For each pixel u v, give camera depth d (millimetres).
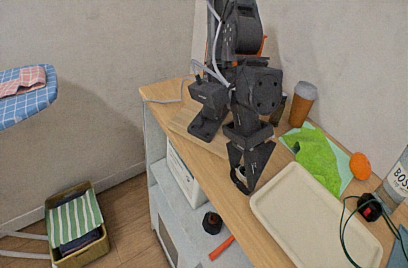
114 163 1362
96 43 922
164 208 947
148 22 1022
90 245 992
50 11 742
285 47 733
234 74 375
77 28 839
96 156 1244
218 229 721
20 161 956
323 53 619
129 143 1354
